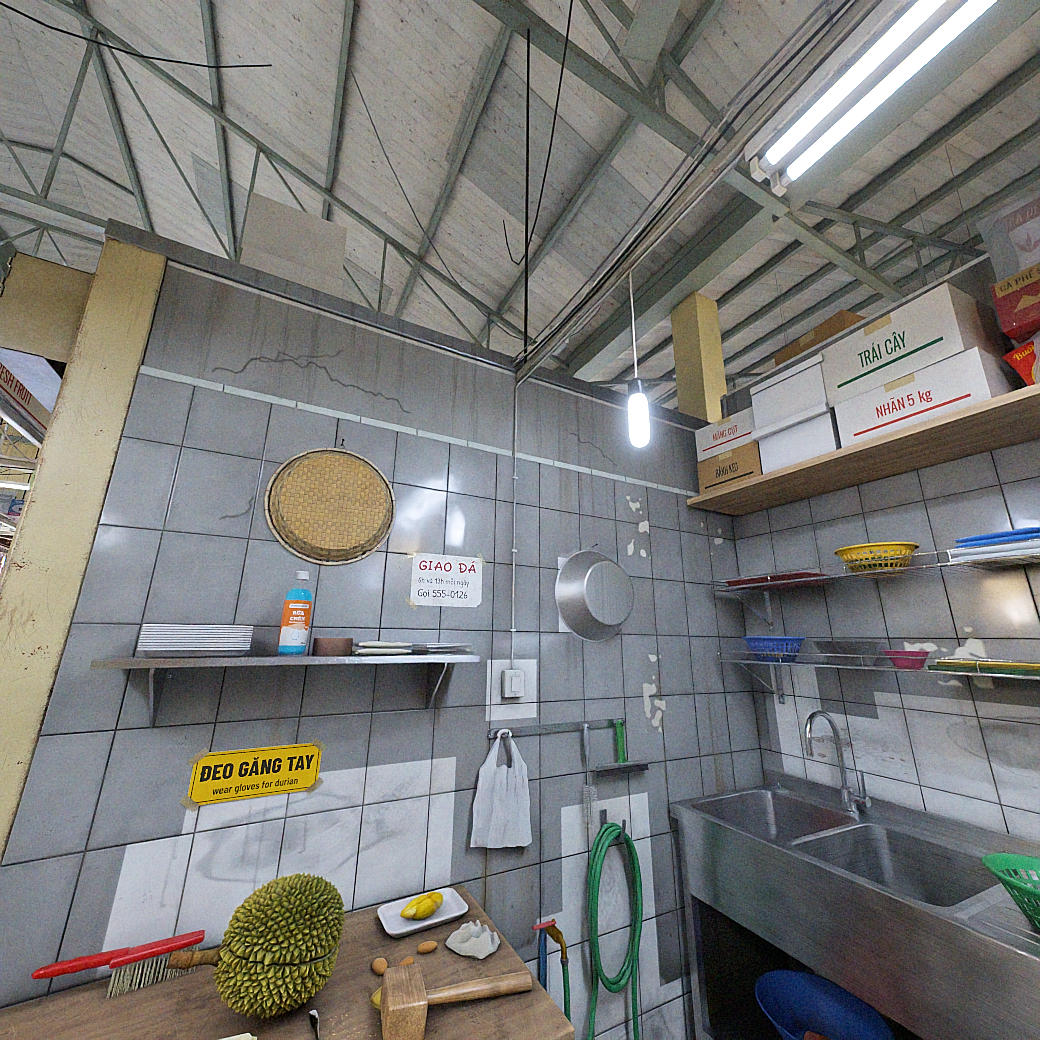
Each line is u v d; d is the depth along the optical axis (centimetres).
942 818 157.0
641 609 200.5
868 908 122.5
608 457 213.2
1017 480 152.9
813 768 194.5
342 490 146.0
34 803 104.5
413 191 453.7
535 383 202.2
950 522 165.9
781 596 215.6
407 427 166.8
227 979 88.4
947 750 159.1
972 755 153.8
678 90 330.8
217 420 138.4
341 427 155.6
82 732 110.3
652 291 449.9
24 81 547.7
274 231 186.7
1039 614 144.9
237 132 440.5
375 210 484.8
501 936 116.5
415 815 139.7
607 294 146.1
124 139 501.5
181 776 116.7
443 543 163.6
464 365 186.4
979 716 153.4
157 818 113.0
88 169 633.6
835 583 190.3
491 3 236.6
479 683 158.2
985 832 148.1
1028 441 152.0
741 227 364.7
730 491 202.0
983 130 379.5
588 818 162.0
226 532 132.9
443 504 167.0
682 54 306.6
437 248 500.5
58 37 500.5
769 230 367.4
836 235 470.1
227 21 380.9
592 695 178.7
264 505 138.3
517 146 390.2
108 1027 91.2
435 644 137.0
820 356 180.7
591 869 158.1
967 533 161.6
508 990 97.0
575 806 164.9
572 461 202.2
